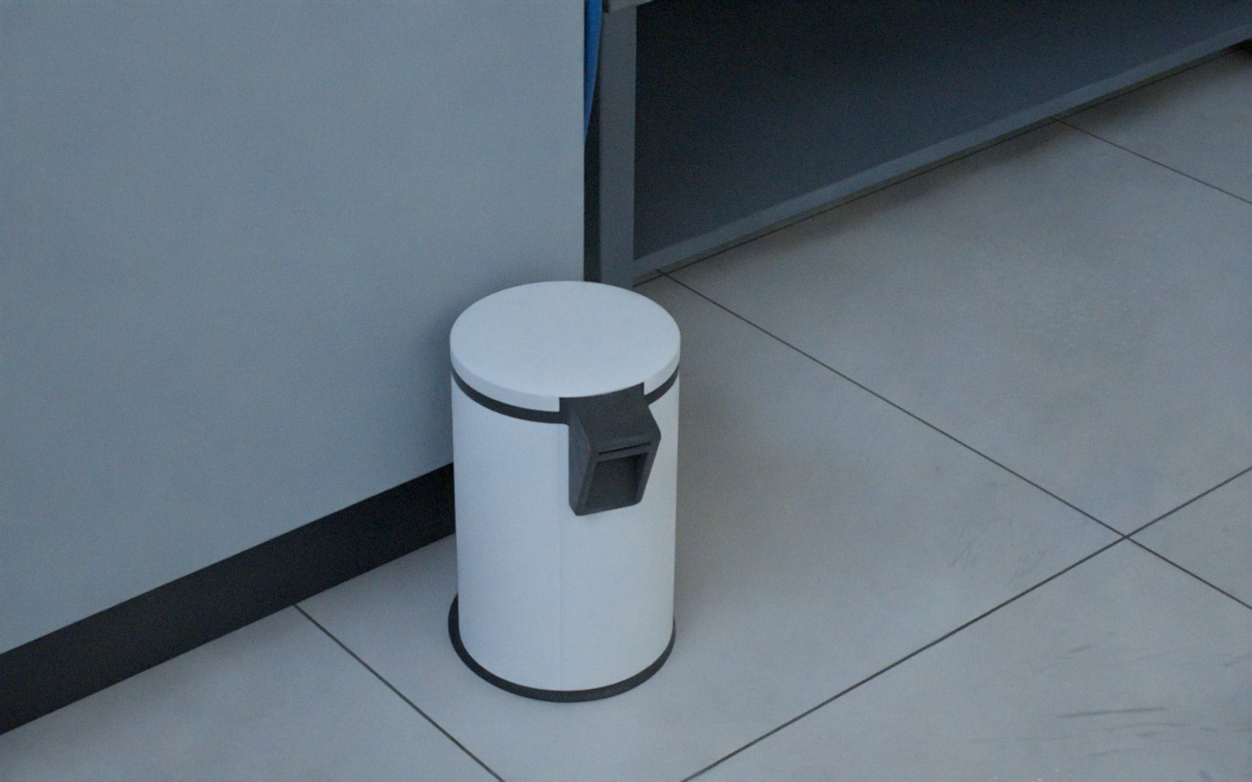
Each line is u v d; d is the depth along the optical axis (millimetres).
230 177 1580
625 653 1774
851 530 1979
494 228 1759
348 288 1689
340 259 1673
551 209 1789
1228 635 1858
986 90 2522
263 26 1547
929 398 2164
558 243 1809
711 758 1724
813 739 1744
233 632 1852
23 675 1731
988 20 2693
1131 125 2686
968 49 2619
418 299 1738
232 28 1532
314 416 1719
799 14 2705
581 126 1774
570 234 1814
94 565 1643
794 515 1998
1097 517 1999
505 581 1737
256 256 1623
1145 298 2332
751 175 2339
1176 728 1758
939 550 1955
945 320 2291
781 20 2689
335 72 1601
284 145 1599
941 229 2458
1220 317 2300
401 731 1748
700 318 2291
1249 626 1868
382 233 1689
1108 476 2054
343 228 1663
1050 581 1918
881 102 2493
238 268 1617
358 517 1888
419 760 1720
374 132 1645
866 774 1710
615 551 1719
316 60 1586
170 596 1792
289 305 1660
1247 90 2773
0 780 1699
